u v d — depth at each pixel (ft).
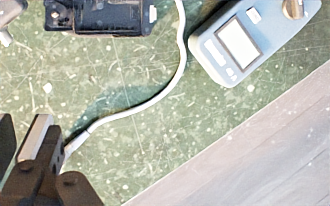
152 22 1.219
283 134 4.334
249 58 1.219
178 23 1.239
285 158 4.416
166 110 1.295
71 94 1.209
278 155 4.382
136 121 1.279
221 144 4.168
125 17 1.180
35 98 1.184
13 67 1.147
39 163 0.496
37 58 1.159
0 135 0.576
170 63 1.263
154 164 1.329
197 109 1.321
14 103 1.172
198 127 1.337
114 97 1.244
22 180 0.467
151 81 1.261
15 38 1.129
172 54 1.257
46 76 1.178
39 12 1.130
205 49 1.183
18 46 1.137
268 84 1.365
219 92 1.326
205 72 1.298
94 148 1.266
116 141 1.278
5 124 0.596
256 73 1.344
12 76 1.152
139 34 1.199
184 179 4.157
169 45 1.248
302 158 4.479
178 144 1.333
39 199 0.475
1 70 1.140
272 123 4.265
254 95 1.361
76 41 1.176
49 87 1.188
